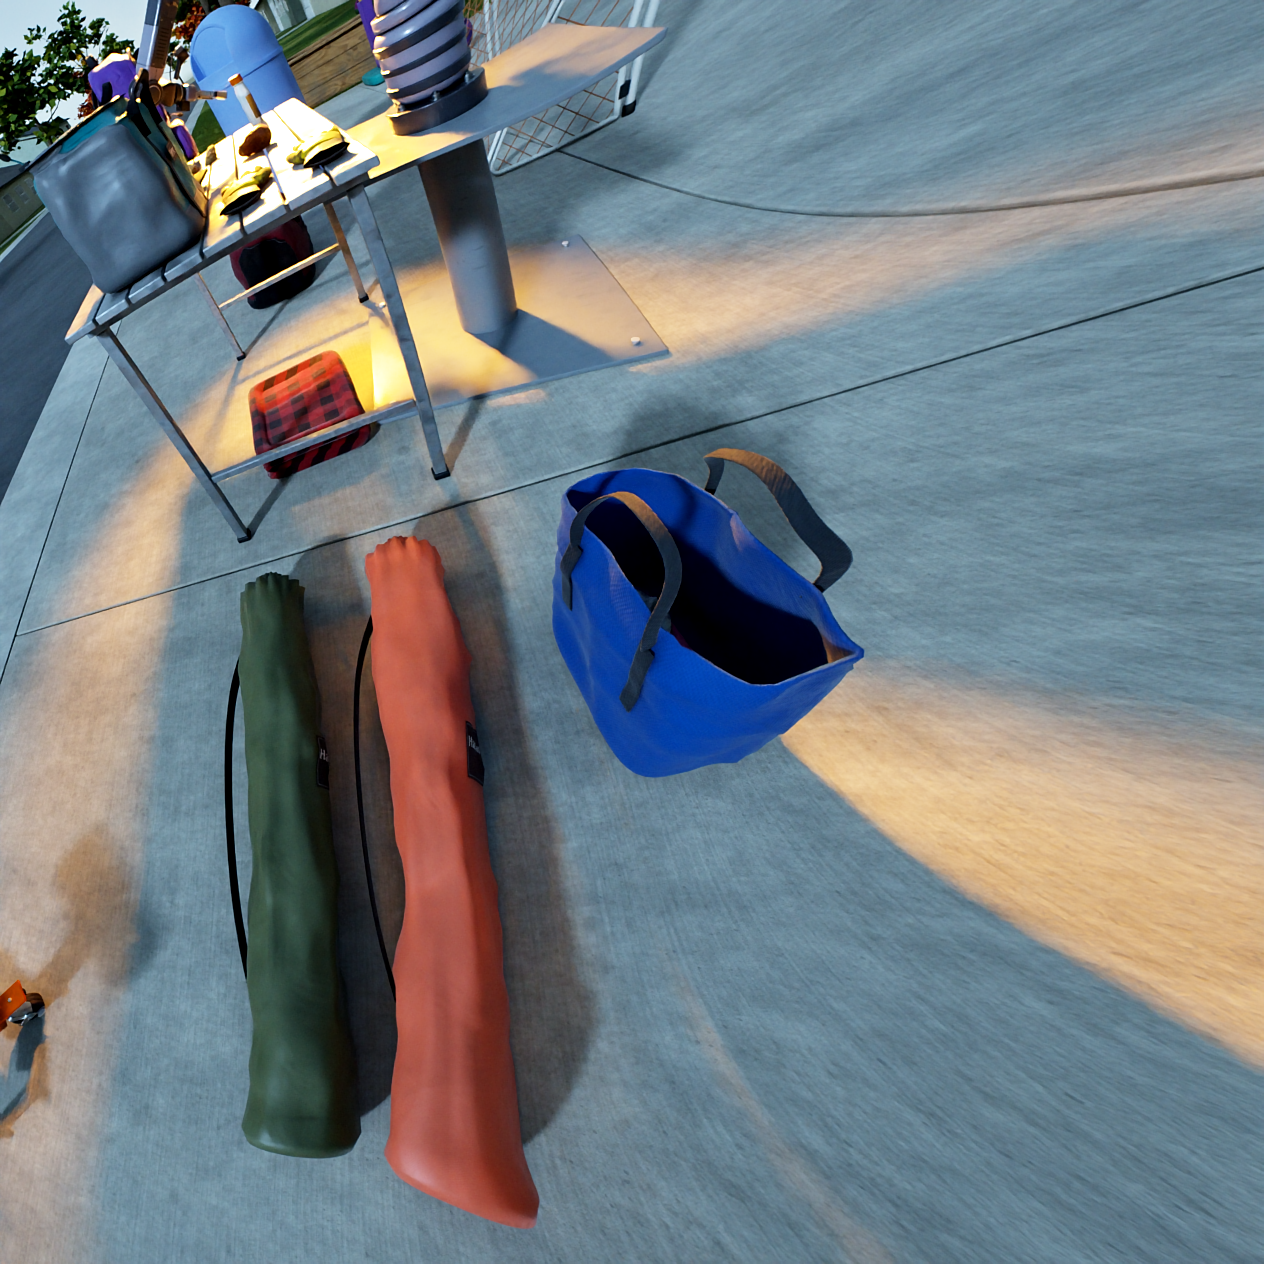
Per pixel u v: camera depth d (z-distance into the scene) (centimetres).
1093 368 50.6
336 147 61.4
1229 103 60.3
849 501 52.9
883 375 58.3
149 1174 59.1
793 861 41.1
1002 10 82.0
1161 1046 33.0
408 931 54.1
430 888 55.1
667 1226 35.5
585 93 151.7
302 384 134.4
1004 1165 32.6
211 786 93.1
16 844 112.7
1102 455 46.7
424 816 59.4
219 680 106.1
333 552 107.1
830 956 37.6
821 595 33.0
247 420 155.7
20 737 133.5
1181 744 37.5
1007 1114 33.1
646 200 104.1
